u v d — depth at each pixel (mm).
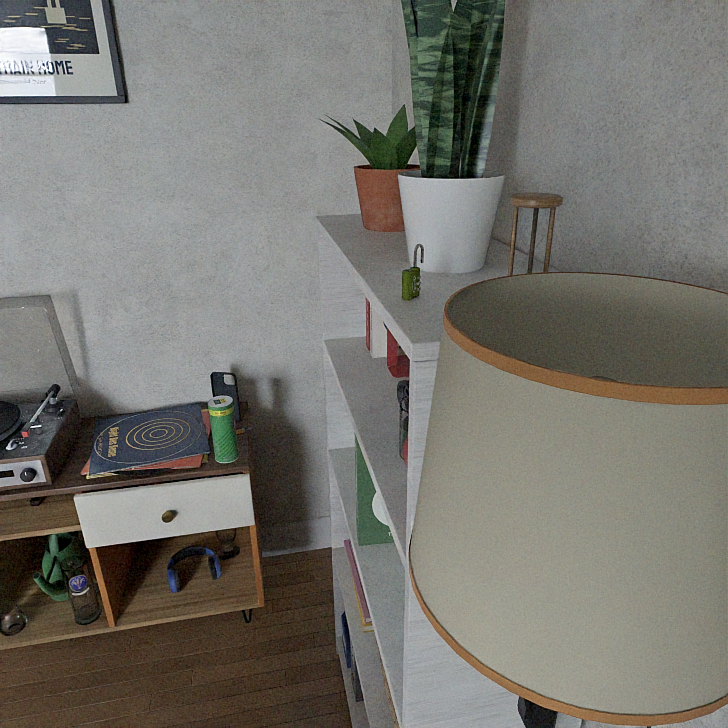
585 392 313
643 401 304
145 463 1557
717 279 554
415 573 475
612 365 548
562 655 367
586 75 731
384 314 669
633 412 307
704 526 325
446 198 751
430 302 685
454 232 774
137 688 1708
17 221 1592
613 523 329
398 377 1176
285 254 1780
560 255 832
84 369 1792
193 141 1604
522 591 368
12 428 1536
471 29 761
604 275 512
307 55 1578
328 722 1607
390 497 809
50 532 1532
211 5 1488
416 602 702
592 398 313
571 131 776
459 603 411
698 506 321
